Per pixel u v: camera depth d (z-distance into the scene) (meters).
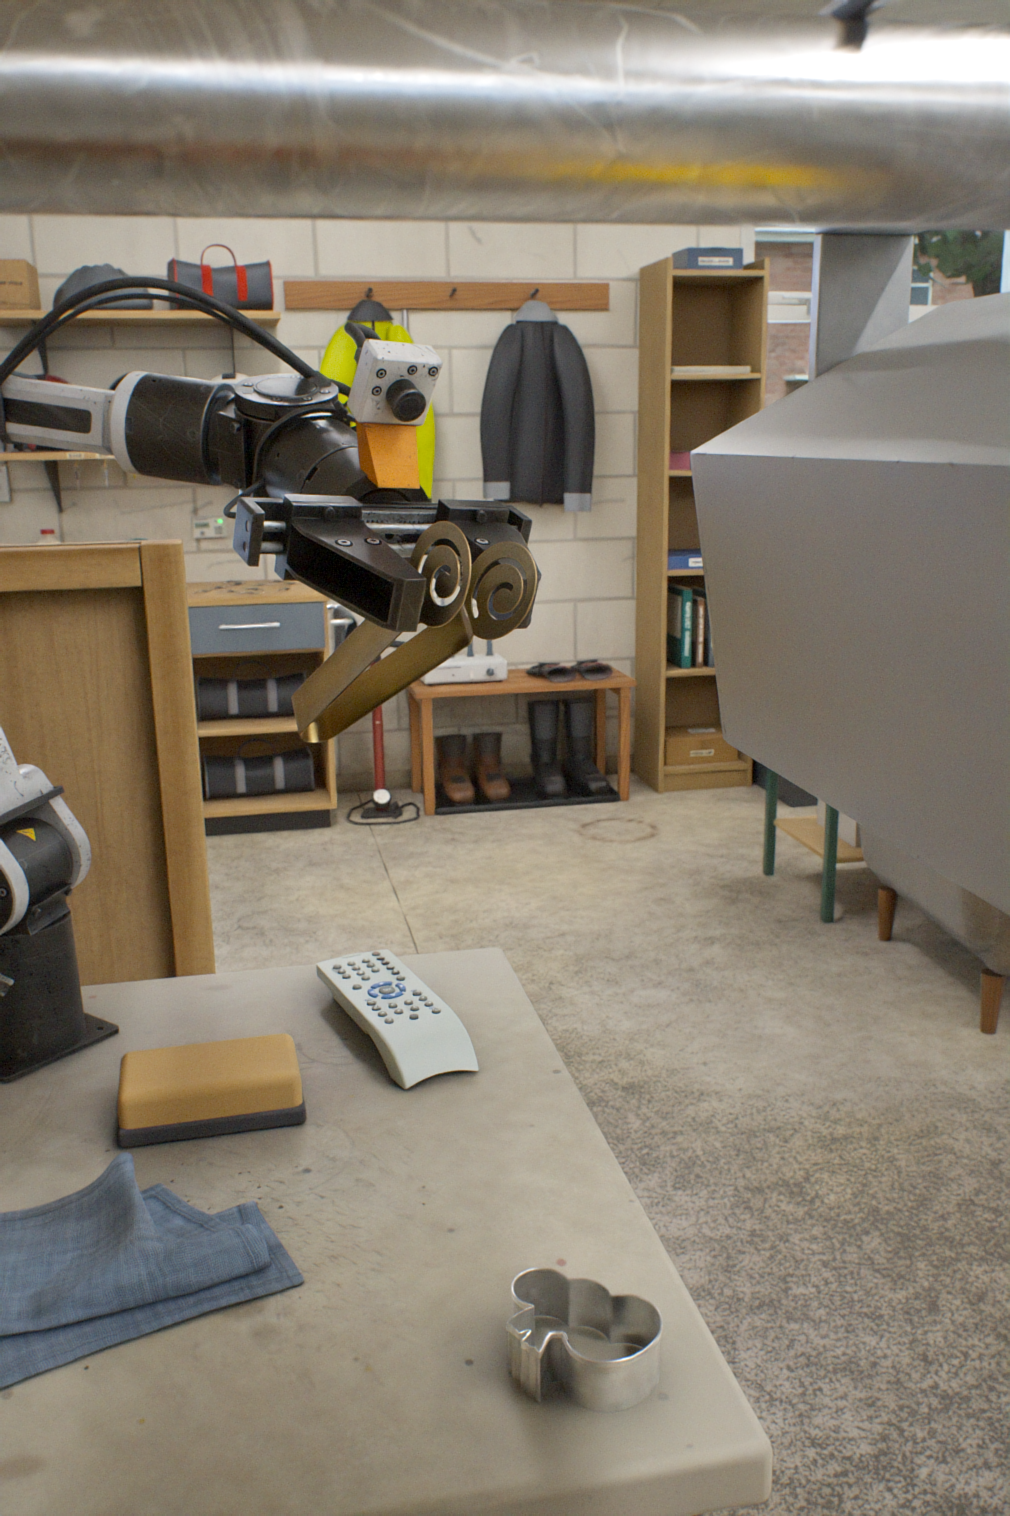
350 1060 0.846
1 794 0.825
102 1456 0.521
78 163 0.163
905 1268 2.053
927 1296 1.987
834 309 0.388
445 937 3.422
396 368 0.601
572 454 4.509
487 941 3.391
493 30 0.168
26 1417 0.542
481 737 4.680
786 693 0.352
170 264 4.056
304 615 4.131
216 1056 0.783
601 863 3.984
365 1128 0.763
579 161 0.174
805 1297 1.989
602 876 3.869
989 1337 1.896
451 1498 0.498
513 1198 0.691
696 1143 2.421
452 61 0.166
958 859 0.278
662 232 4.551
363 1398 0.550
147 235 4.219
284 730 4.236
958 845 0.276
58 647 1.233
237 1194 0.699
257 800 4.370
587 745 4.771
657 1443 0.523
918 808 0.291
